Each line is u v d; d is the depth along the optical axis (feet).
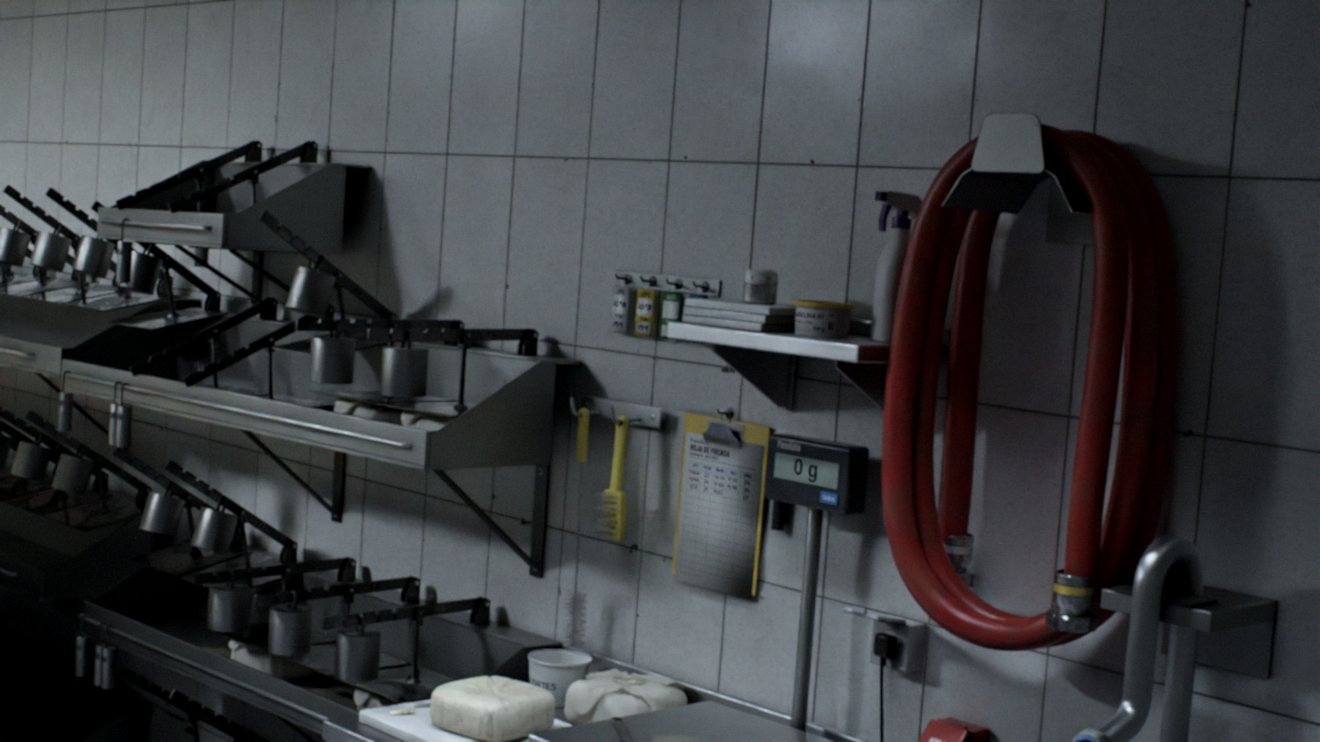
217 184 15.505
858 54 10.705
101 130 17.614
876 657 10.408
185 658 13.718
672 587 11.842
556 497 12.686
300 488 15.051
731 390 11.457
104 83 17.571
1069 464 9.647
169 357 14.525
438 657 13.230
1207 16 9.064
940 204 9.456
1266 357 8.835
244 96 15.701
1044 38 9.764
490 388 12.792
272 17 15.373
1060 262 9.690
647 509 12.014
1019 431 9.879
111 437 14.469
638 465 12.080
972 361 9.853
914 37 10.403
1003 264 9.956
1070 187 8.945
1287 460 8.757
